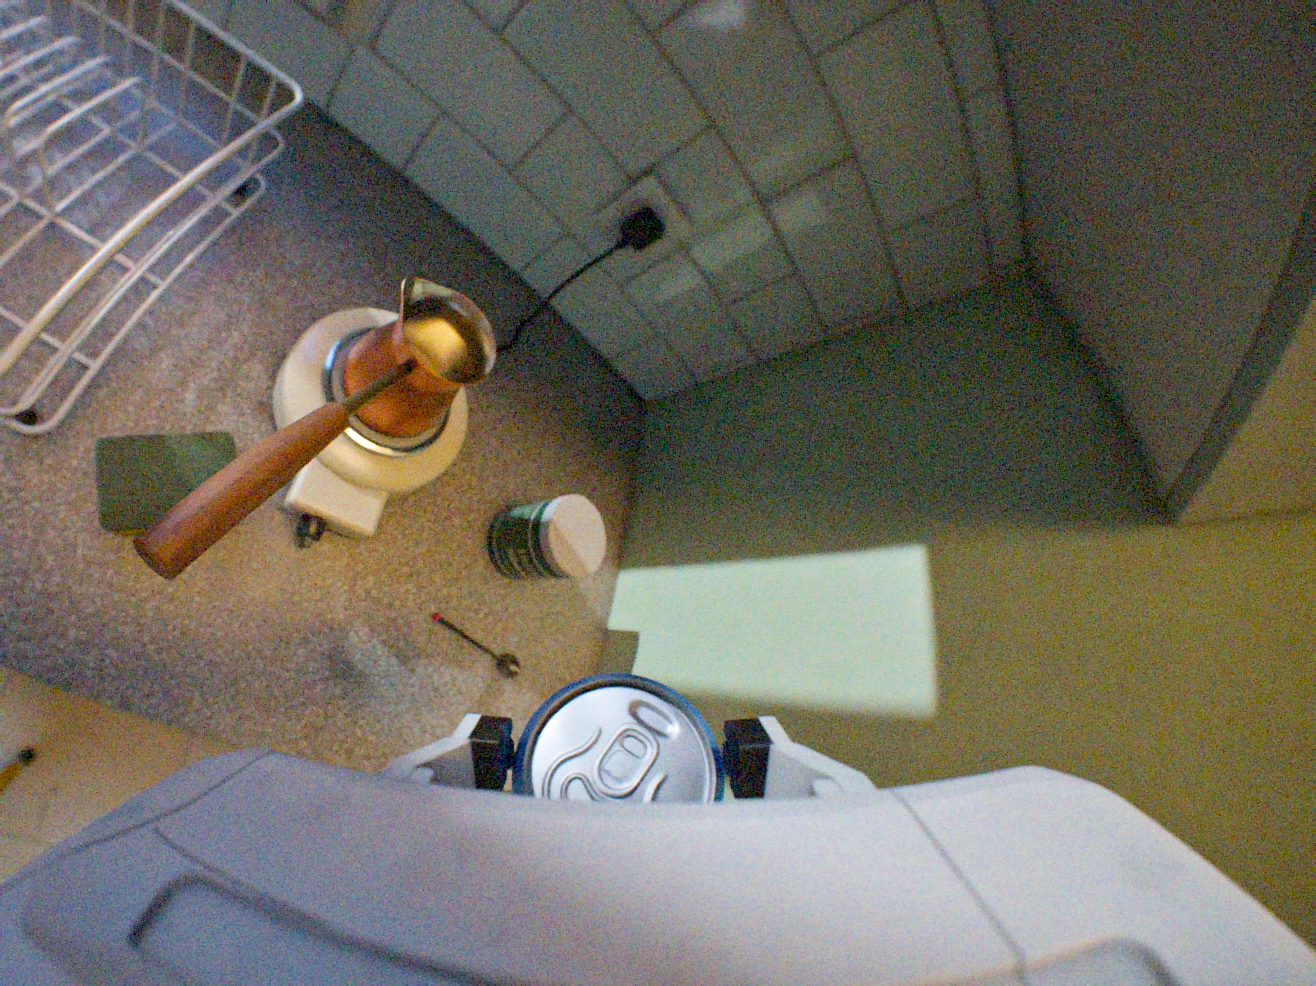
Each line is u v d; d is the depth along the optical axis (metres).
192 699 0.251
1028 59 0.144
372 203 0.415
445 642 0.394
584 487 0.562
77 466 0.226
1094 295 0.190
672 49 0.268
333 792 0.076
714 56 0.263
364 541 0.360
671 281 0.488
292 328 0.343
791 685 0.344
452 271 0.475
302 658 0.309
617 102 0.323
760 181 0.346
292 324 0.343
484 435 0.467
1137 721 0.139
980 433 0.297
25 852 0.554
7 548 0.191
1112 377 0.196
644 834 0.062
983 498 0.278
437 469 0.359
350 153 0.404
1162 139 0.081
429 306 0.273
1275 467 0.084
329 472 0.303
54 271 0.219
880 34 0.201
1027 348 0.279
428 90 0.349
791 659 0.356
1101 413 0.215
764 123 0.298
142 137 0.236
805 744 0.309
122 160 0.235
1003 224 0.271
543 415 0.534
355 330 0.322
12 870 0.524
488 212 0.471
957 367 0.333
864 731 0.279
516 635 0.450
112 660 0.223
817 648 0.342
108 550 0.233
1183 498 0.137
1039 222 0.232
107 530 0.214
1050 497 0.233
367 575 0.357
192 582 0.267
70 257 0.227
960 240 0.305
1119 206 0.130
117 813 0.056
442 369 0.346
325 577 0.333
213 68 0.303
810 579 0.378
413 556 0.388
